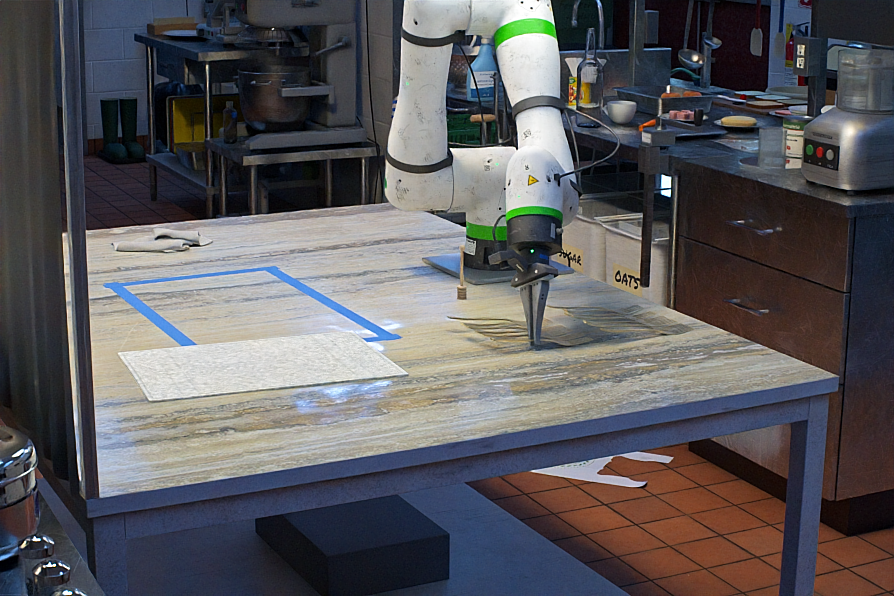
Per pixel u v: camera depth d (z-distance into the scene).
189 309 3.159
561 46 10.345
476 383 2.701
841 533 4.218
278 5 7.120
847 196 4.057
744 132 5.109
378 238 3.802
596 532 4.239
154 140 8.595
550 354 2.869
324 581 3.272
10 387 2.529
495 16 3.189
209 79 7.593
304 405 2.581
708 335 2.993
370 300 3.236
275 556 3.497
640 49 5.748
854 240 3.991
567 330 3.008
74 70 2.042
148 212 8.363
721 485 4.573
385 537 3.341
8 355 2.515
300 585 3.351
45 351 2.266
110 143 9.969
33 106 2.171
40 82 2.109
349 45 7.320
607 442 2.557
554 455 2.516
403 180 3.368
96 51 10.045
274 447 2.386
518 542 3.582
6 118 2.333
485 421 2.509
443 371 2.767
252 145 7.116
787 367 2.793
